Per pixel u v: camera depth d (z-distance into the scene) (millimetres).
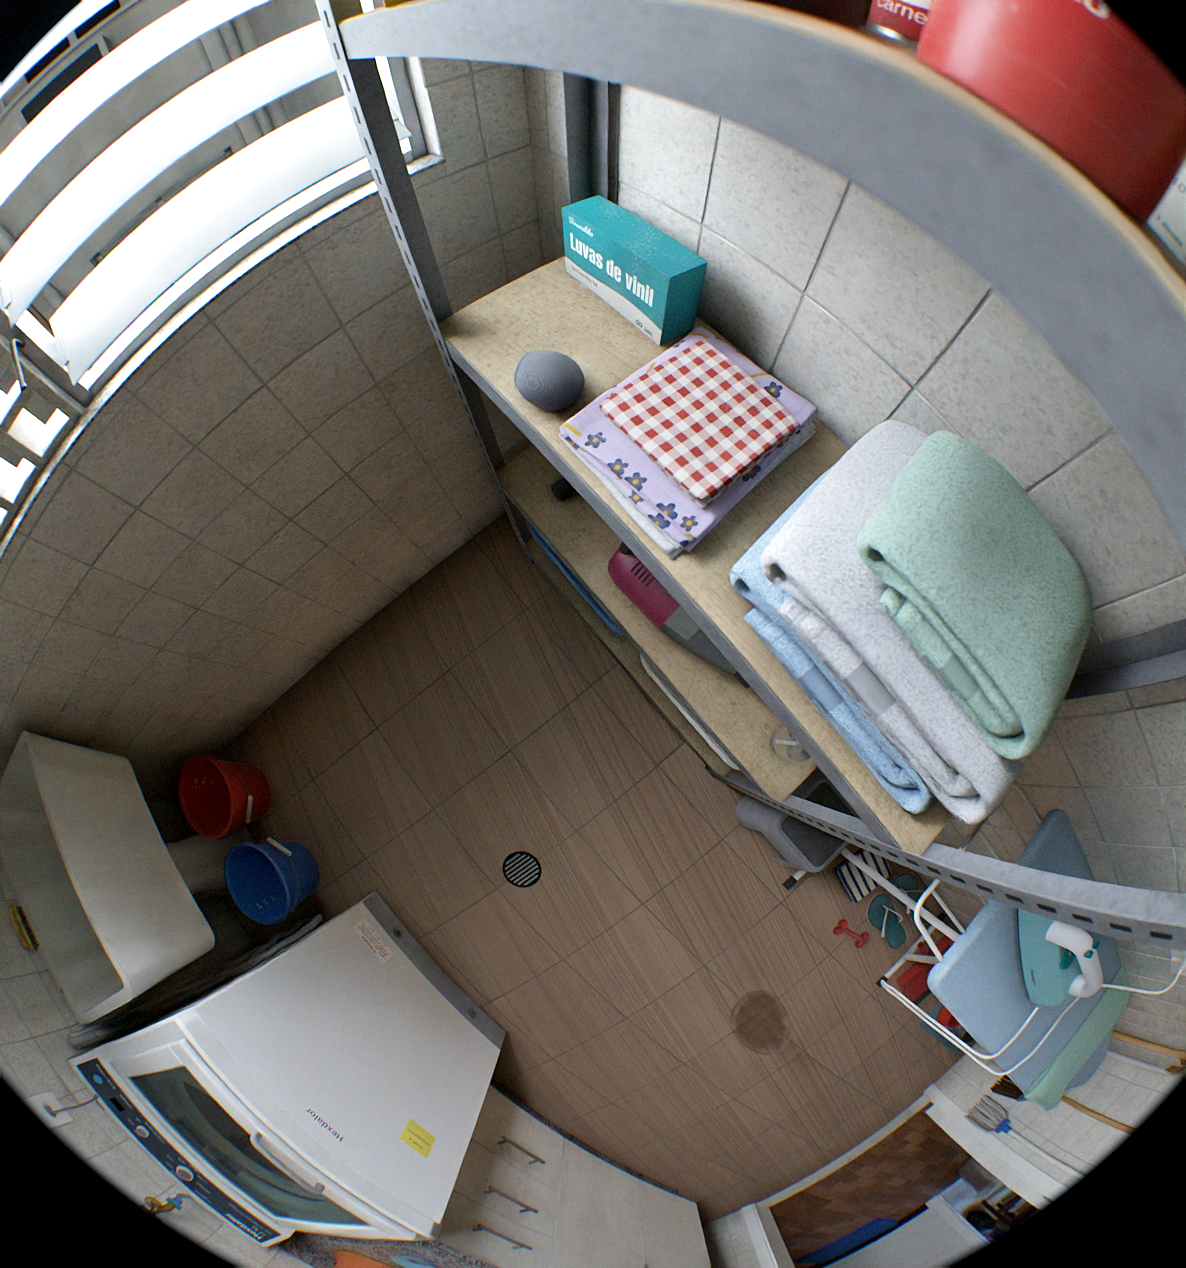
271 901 1041
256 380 563
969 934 387
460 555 1471
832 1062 928
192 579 732
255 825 1210
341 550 1051
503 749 1302
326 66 263
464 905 1163
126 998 308
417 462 1012
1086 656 318
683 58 85
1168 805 225
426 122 420
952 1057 839
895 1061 887
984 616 242
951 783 300
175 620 758
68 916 427
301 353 590
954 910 1011
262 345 527
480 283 723
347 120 380
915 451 347
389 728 1317
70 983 285
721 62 79
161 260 339
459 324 556
